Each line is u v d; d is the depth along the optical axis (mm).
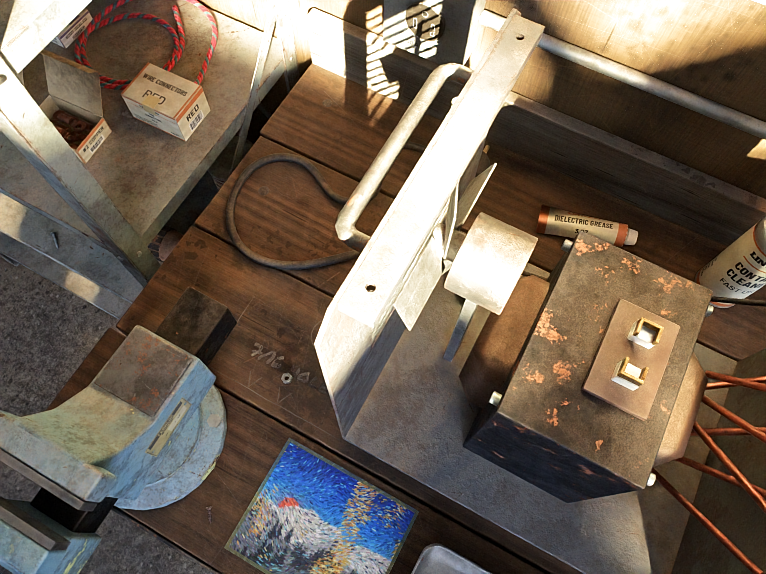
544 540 693
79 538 625
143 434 636
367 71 950
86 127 927
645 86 728
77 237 1291
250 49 1013
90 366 795
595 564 684
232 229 866
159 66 995
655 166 820
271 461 752
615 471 514
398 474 749
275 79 1018
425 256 515
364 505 732
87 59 998
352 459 756
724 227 852
